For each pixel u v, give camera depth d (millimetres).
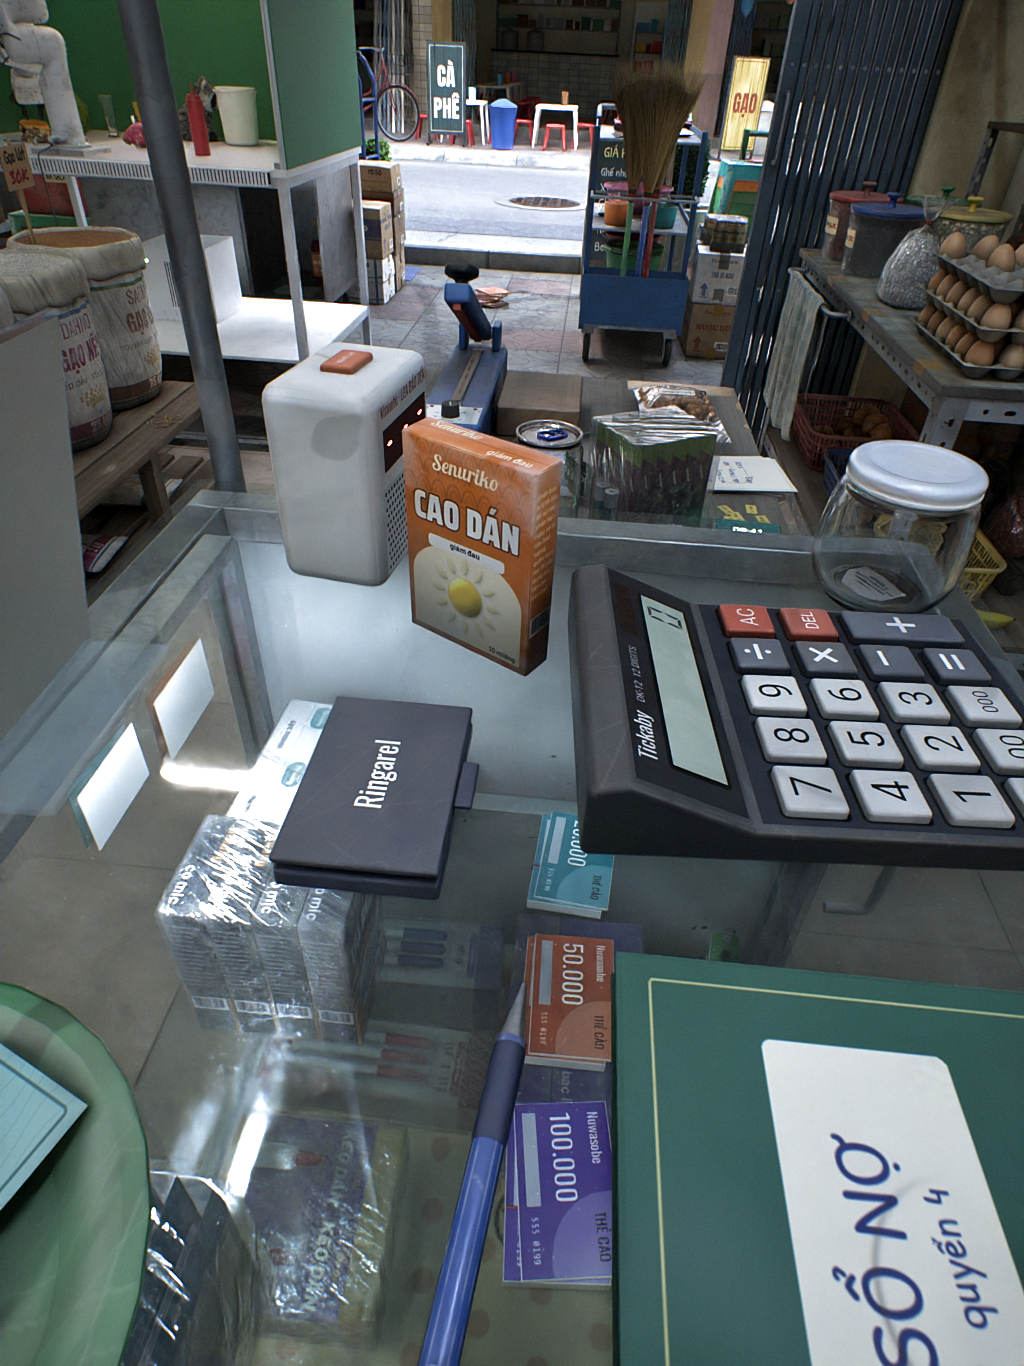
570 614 396
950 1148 211
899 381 2552
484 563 363
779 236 2376
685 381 3695
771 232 2372
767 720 331
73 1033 221
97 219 3794
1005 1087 224
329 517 417
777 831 290
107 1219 189
